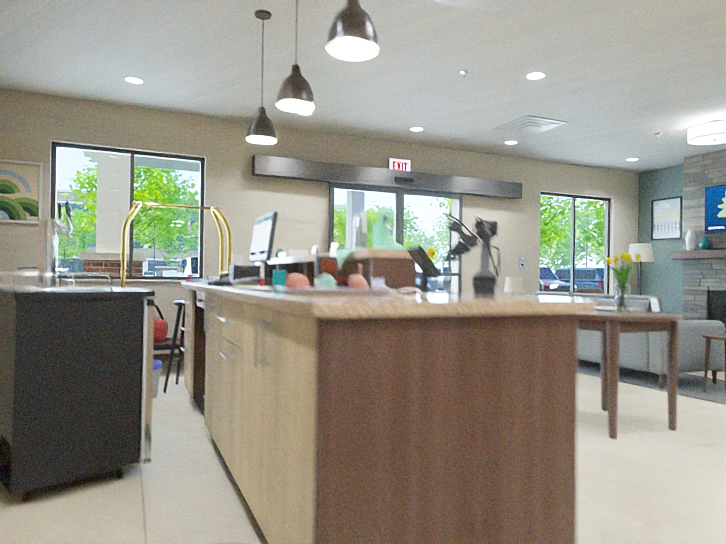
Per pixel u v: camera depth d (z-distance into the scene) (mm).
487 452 1481
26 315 2204
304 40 4055
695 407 4129
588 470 2711
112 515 2135
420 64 4473
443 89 5051
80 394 2346
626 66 4479
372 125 6265
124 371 2473
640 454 2979
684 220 7683
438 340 1418
